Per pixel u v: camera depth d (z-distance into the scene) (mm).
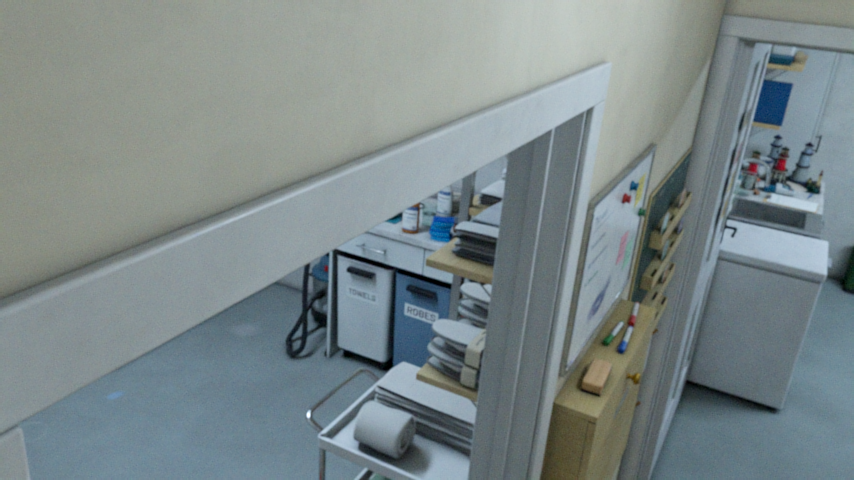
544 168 1276
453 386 1917
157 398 3733
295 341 4342
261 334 4386
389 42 612
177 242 430
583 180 1272
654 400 3121
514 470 1531
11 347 349
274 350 4233
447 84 730
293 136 527
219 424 3578
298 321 4279
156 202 426
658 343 2964
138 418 3575
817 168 5669
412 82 664
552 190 1295
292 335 4294
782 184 4878
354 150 605
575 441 1585
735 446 3730
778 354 3923
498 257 1397
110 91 379
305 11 504
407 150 658
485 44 788
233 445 3444
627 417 2053
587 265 1506
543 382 1436
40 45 339
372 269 3852
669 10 1644
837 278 5846
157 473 3235
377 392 2532
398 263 3721
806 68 5064
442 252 1872
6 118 333
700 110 2603
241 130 476
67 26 349
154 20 393
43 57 342
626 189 1680
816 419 4008
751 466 3593
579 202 1287
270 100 494
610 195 1536
